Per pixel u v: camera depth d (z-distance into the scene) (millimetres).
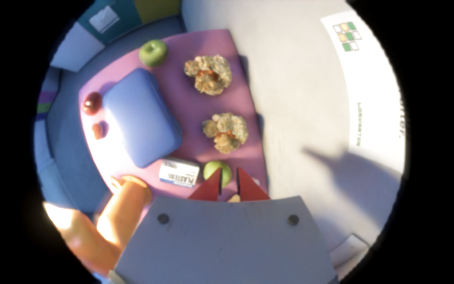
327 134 142
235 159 358
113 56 606
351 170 97
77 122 580
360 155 78
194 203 55
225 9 207
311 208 206
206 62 222
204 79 241
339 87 91
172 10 540
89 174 730
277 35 144
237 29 231
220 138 296
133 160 205
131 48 661
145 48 166
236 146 321
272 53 185
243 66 305
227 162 352
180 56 249
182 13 599
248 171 383
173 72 256
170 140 222
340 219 105
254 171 391
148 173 290
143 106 192
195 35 242
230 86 306
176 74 259
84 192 695
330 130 134
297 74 158
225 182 292
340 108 103
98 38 295
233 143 307
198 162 326
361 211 55
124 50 637
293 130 226
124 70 208
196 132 307
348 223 78
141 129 199
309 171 205
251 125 350
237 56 291
